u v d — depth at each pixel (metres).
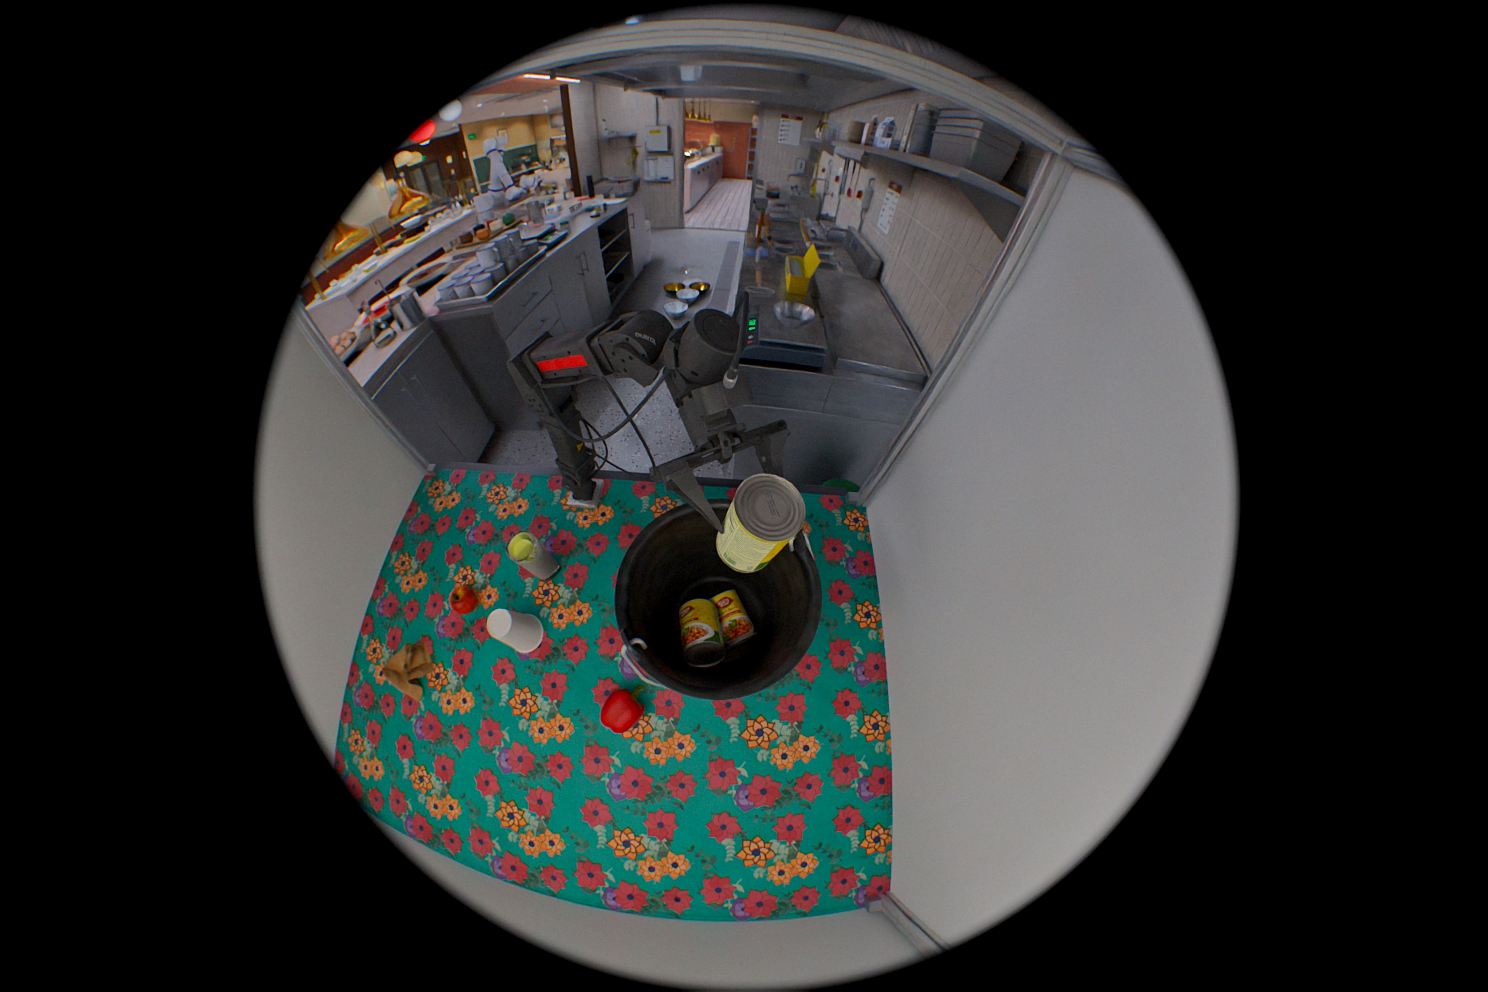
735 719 0.588
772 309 1.167
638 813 0.467
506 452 1.802
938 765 0.412
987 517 0.419
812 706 0.611
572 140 2.553
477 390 1.575
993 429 0.411
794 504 0.334
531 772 0.475
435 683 0.523
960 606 0.456
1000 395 0.393
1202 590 0.120
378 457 0.614
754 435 0.384
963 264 0.912
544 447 1.844
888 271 1.536
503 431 1.888
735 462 1.597
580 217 1.973
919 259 1.210
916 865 0.361
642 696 0.594
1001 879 0.203
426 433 1.253
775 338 1.052
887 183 1.422
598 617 0.668
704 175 5.502
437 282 1.360
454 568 0.673
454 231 2.644
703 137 7.086
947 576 0.502
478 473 0.827
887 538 0.740
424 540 0.696
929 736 0.459
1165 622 0.149
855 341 1.199
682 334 0.325
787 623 0.547
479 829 0.379
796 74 2.247
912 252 1.261
